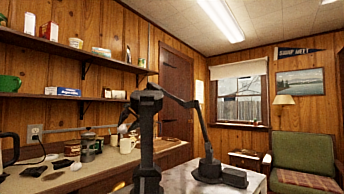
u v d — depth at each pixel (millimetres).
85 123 1227
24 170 716
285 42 2345
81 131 1202
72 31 1173
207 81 3103
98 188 765
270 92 2437
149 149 491
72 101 1158
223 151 2833
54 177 701
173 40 2242
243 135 2642
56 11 1095
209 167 814
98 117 1316
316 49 2132
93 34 1302
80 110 1195
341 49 1842
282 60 2365
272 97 2418
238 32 1986
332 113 2008
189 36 2247
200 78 2907
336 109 1988
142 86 1727
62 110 1105
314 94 2110
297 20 1823
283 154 2029
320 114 2076
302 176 1748
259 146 2489
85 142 886
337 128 1973
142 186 517
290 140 2017
